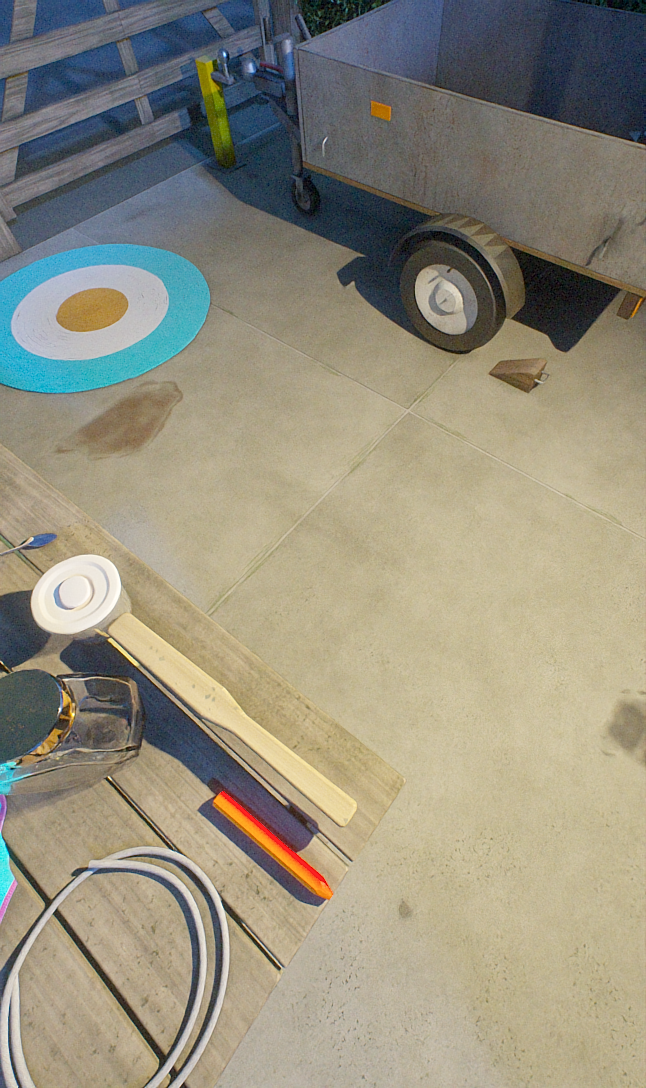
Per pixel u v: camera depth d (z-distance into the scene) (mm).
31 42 2014
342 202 2440
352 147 1664
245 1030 370
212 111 2420
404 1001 941
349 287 2083
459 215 1555
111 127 2861
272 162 2653
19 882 416
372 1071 897
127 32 2237
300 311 2002
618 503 1516
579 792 1114
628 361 1842
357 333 1930
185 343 1890
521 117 1316
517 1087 888
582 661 1266
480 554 1427
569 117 1943
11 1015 373
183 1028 371
